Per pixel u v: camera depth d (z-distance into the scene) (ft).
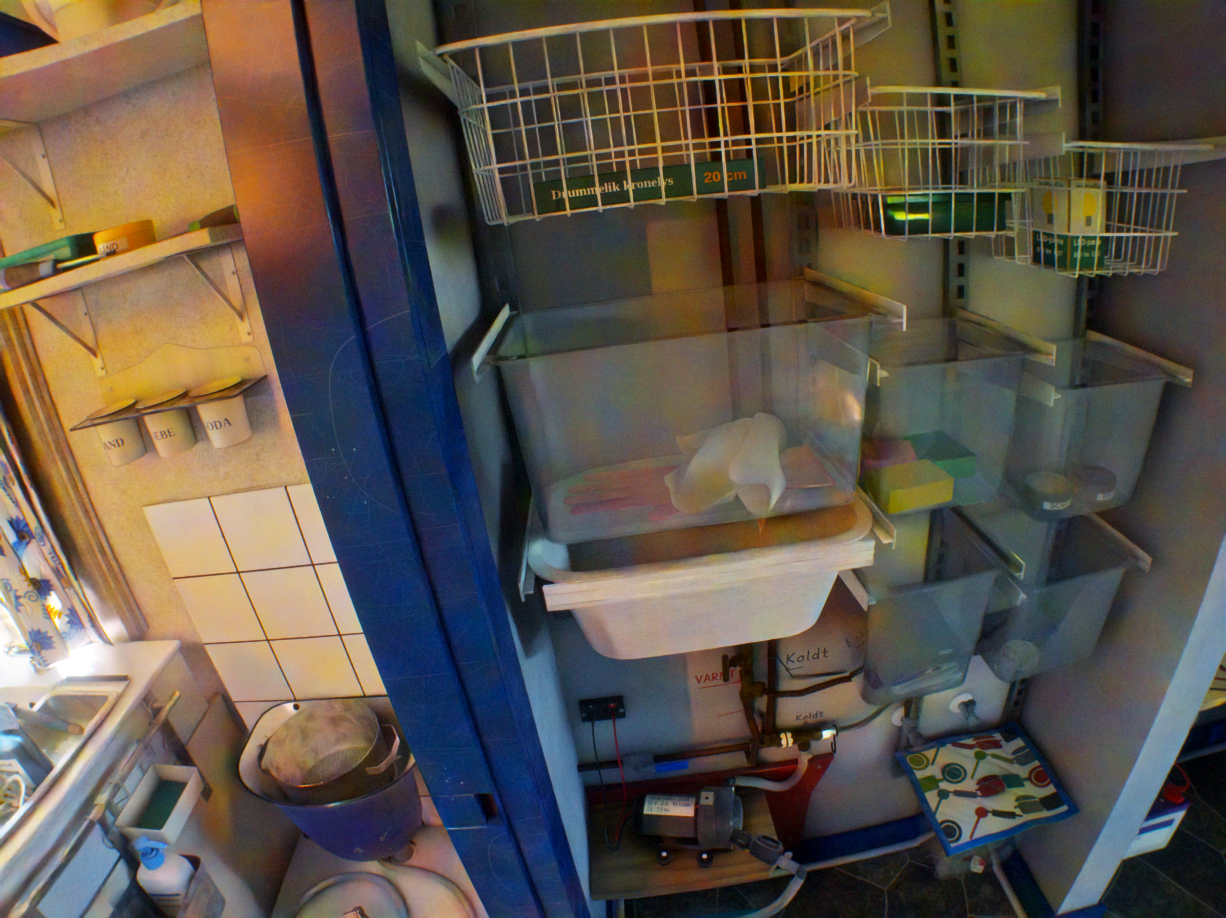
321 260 1.436
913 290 2.828
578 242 2.710
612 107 2.494
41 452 3.005
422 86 2.000
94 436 3.153
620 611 2.339
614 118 2.512
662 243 2.723
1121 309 2.633
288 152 1.333
